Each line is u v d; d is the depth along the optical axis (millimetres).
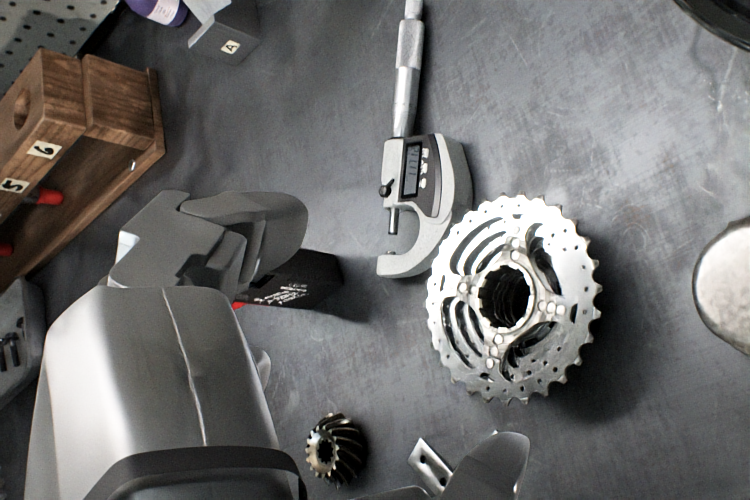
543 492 424
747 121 370
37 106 705
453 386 476
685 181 388
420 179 487
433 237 476
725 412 361
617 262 409
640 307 397
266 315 618
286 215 231
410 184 493
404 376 506
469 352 431
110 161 822
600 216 419
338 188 574
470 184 481
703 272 343
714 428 364
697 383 372
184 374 137
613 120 420
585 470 408
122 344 138
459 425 470
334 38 599
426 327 450
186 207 204
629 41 419
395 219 508
